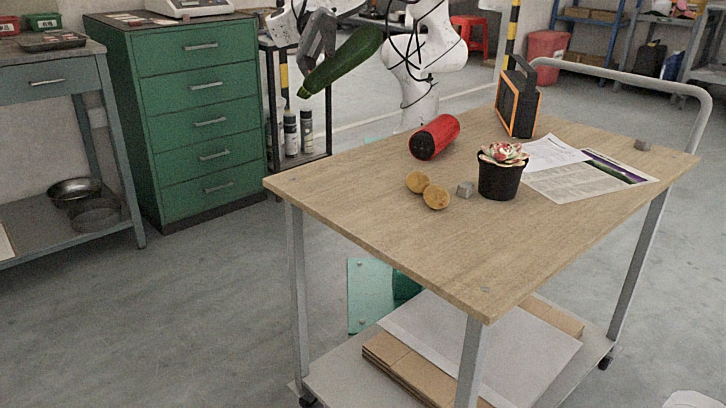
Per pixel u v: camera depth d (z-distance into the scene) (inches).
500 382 51.62
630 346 67.30
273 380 61.37
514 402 49.53
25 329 68.46
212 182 91.08
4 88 64.11
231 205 96.70
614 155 49.36
